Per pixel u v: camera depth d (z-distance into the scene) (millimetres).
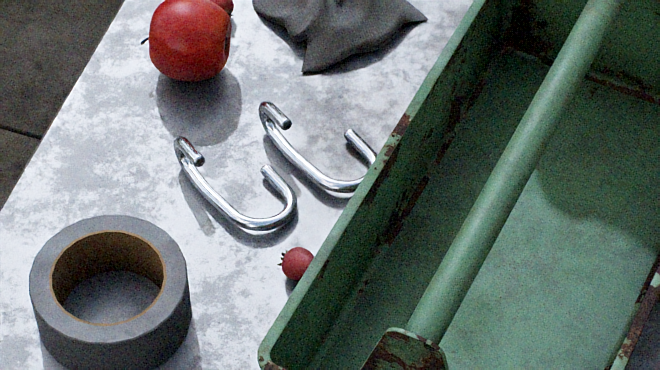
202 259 1144
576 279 1129
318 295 1048
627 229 1154
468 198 1170
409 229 1154
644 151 1195
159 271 1108
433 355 887
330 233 1046
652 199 1169
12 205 1172
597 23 1025
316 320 1065
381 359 918
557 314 1112
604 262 1137
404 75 1243
